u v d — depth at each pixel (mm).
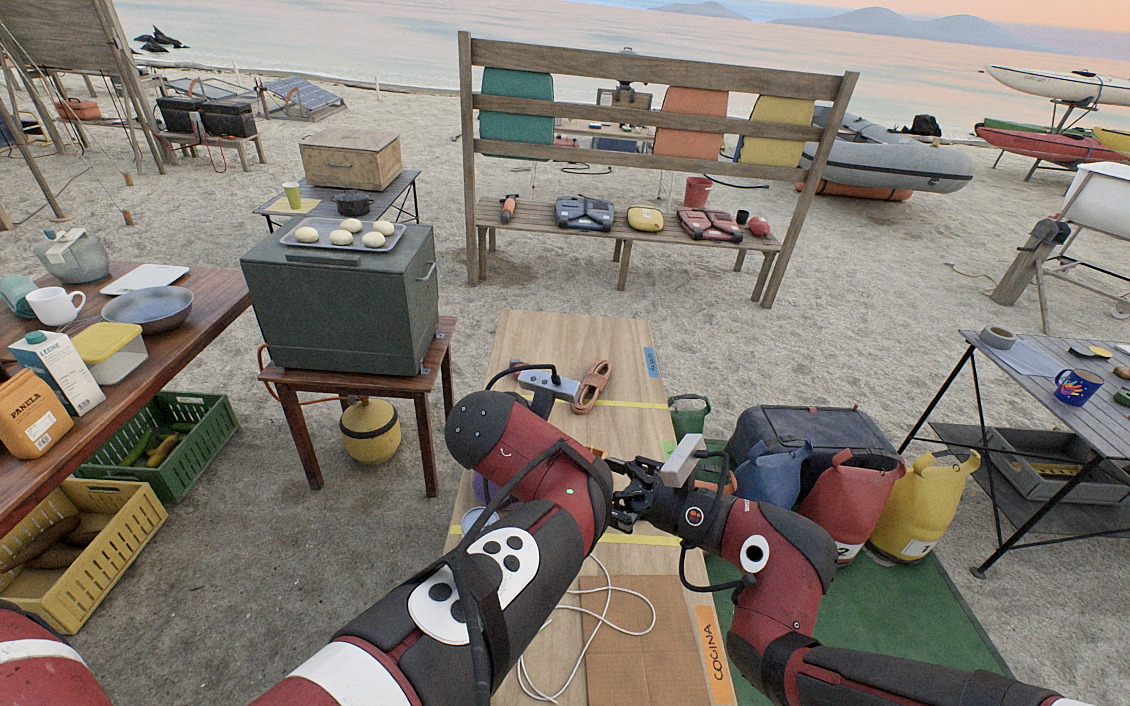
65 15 4205
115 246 3433
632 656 885
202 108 4792
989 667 1625
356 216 2977
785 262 3310
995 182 7457
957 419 2684
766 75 2715
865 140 6586
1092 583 1922
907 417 2660
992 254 4863
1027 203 6602
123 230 3642
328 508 1895
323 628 1546
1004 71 6786
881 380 2923
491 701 813
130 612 1535
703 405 2592
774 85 2743
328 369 1600
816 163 2933
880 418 2633
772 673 491
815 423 2108
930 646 1664
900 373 3002
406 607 288
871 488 1702
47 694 208
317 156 3190
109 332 1325
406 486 2010
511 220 3355
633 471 762
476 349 2820
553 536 380
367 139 3358
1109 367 1870
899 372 3010
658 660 883
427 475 1898
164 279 1718
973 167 4895
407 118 7489
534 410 690
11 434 1044
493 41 2628
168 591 1595
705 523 608
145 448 1997
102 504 1748
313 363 1586
